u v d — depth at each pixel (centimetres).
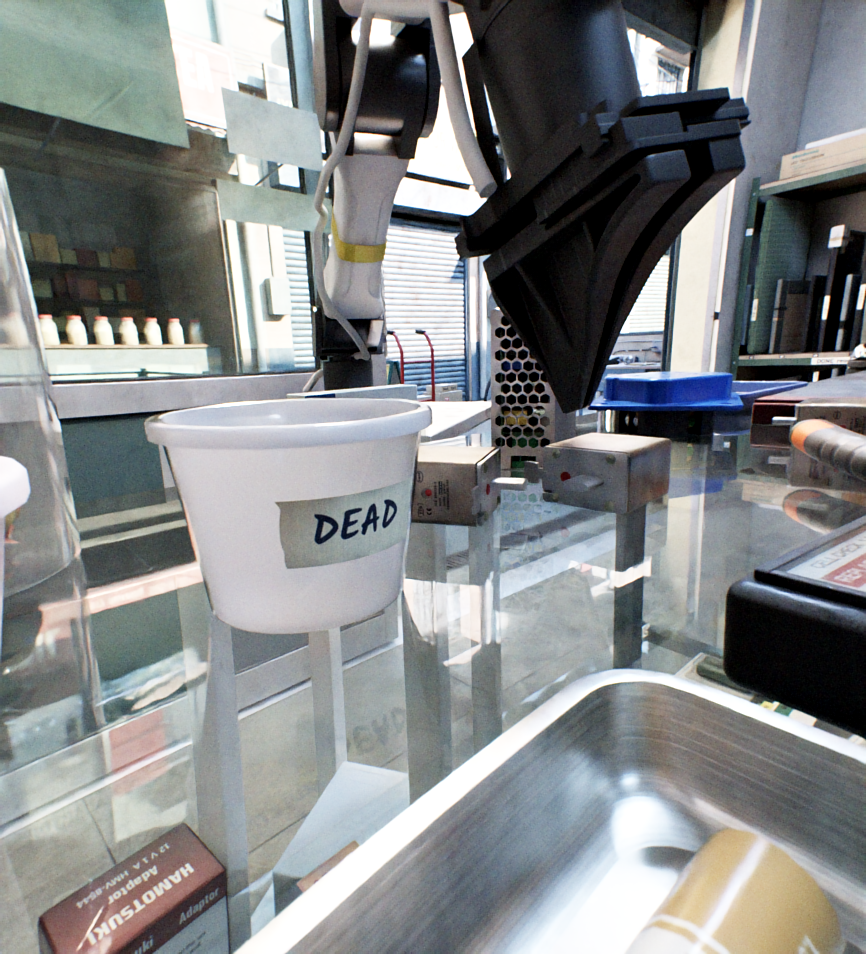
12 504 10.0
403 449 17.6
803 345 320.3
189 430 15.6
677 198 24.8
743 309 332.4
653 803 10.6
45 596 30.9
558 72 24.5
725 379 48.4
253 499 16.1
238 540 16.7
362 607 18.0
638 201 22.7
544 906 9.0
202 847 32.4
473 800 8.5
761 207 338.0
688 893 7.6
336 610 17.6
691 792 10.6
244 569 17.0
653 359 491.8
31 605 30.6
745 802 10.1
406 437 17.6
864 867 9.2
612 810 10.5
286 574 16.8
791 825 9.7
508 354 38.1
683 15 310.1
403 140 51.9
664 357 355.3
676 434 48.4
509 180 25.9
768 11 305.5
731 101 25.2
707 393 48.0
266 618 17.4
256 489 16.0
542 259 29.1
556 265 28.6
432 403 88.8
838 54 335.7
